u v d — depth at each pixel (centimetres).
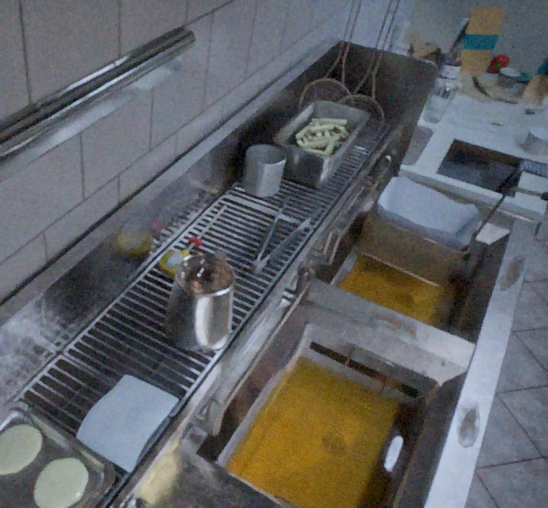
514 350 243.4
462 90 224.0
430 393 127.9
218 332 101.5
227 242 132.3
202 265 104.4
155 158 108.4
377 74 165.0
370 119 172.7
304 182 144.6
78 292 101.3
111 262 107.2
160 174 113.0
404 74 160.6
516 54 325.6
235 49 117.9
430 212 159.5
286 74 146.5
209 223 131.4
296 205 139.3
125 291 116.2
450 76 228.7
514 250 151.7
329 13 160.9
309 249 127.4
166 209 118.2
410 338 128.8
